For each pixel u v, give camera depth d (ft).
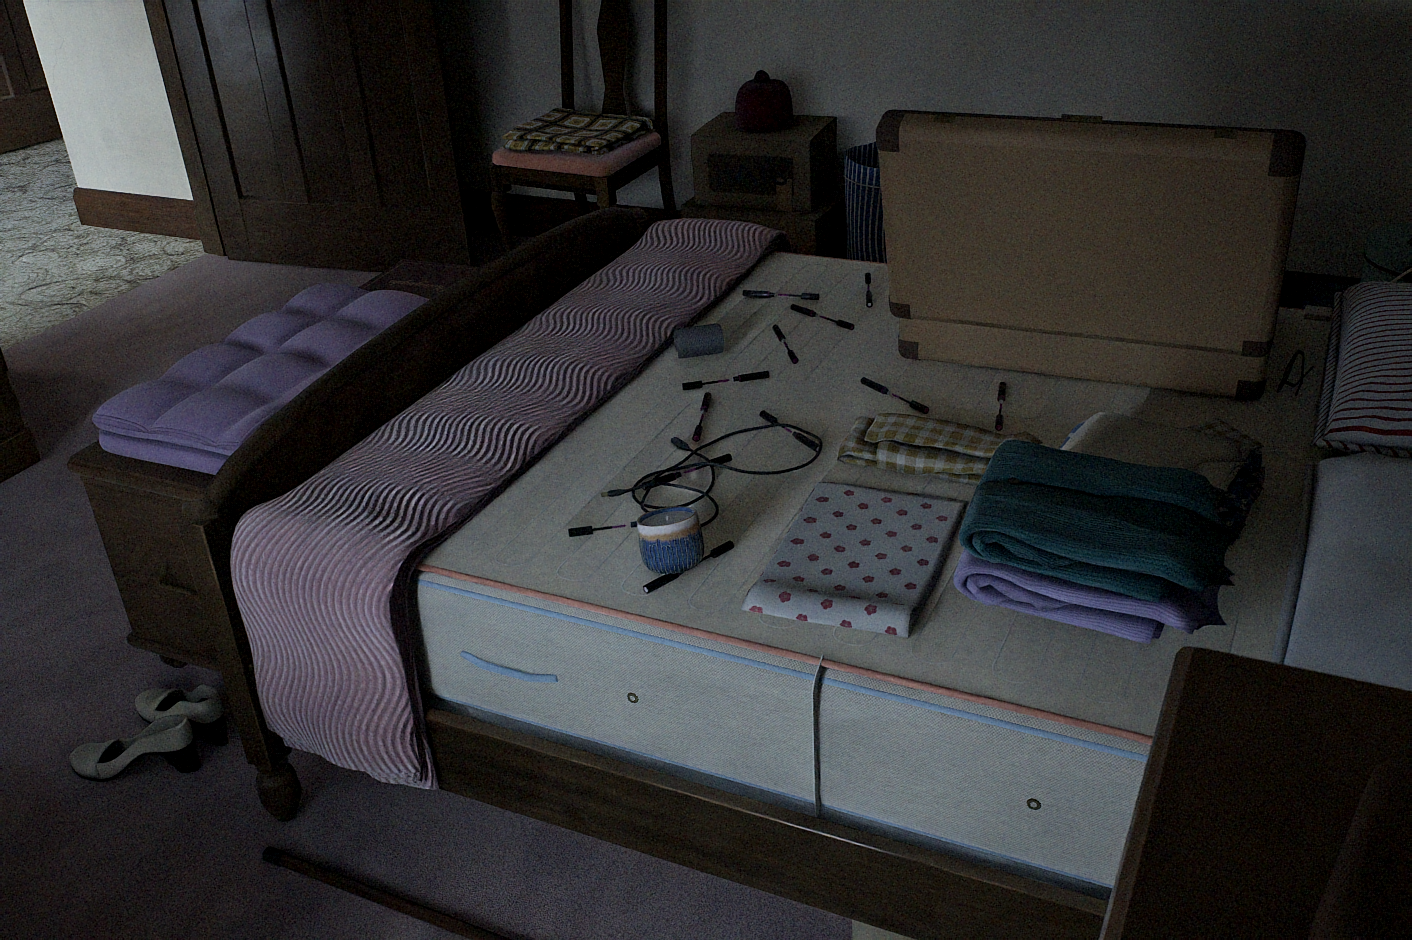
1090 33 12.295
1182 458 6.354
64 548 10.338
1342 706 1.978
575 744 6.367
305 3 13.894
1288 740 1.921
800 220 13.124
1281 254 6.459
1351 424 6.416
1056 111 12.758
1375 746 1.901
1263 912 1.656
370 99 14.193
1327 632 4.908
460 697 6.561
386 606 6.123
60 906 7.121
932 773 5.443
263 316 8.953
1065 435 7.050
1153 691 5.215
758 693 5.653
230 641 6.899
